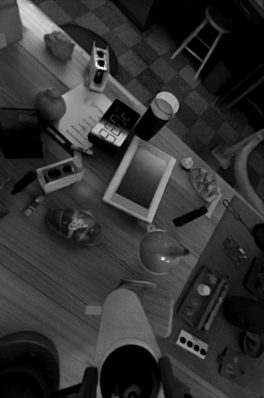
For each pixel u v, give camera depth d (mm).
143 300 475
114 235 496
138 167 520
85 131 531
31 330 394
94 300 447
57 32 570
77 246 460
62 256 444
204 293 523
